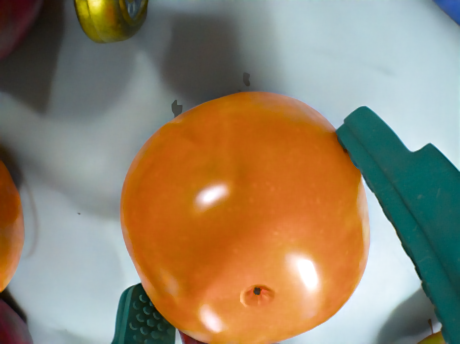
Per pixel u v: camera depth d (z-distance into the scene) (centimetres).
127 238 7.4
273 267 6.3
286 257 6.3
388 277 14.8
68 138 11.5
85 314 14.9
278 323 7.0
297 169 6.3
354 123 6.5
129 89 11.0
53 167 11.9
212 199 6.2
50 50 10.2
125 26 7.5
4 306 13.4
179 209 6.4
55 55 10.3
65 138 11.5
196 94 11.2
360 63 11.0
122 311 9.1
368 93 11.4
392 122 11.8
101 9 6.3
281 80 11.2
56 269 13.8
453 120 11.9
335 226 6.4
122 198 7.9
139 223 6.9
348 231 6.7
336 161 6.8
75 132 11.5
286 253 6.2
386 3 10.1
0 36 6.4
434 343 13.8
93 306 14.7
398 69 11.1
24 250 13.4
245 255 6.2
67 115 11.2
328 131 7.2
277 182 6.2
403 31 10.5
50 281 14.1
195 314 6.9
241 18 10.3
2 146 11.4
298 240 6.2
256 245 6.2
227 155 6.4
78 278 14.0
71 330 15.5
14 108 10.9
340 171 6.8
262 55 10.8
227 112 7.2
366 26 10.4
